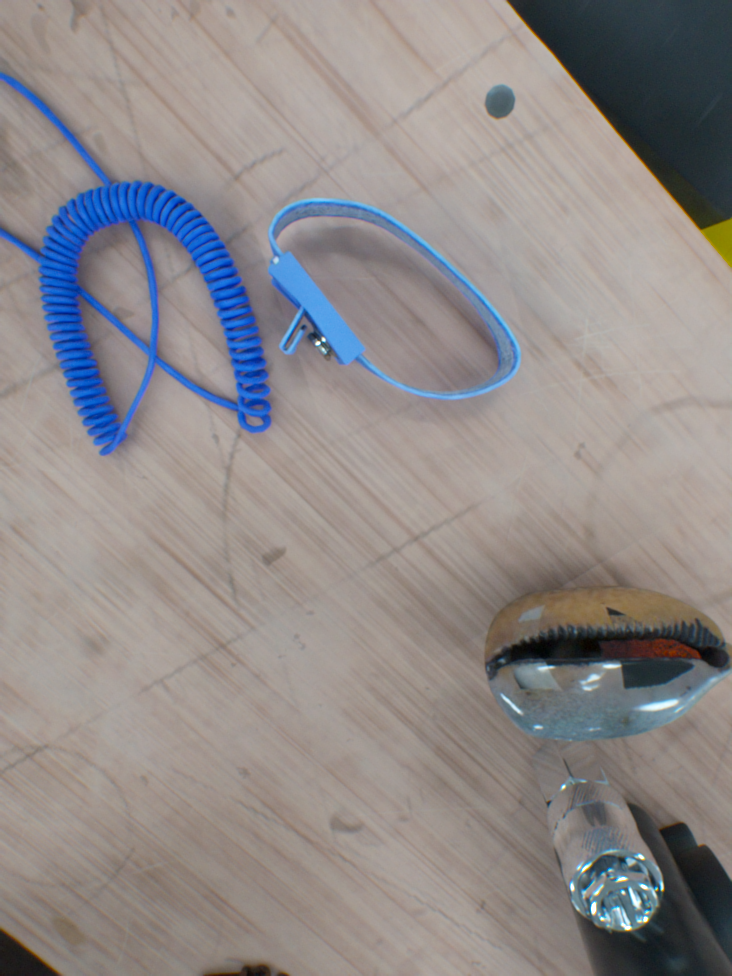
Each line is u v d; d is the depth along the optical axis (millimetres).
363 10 177
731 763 228
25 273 198
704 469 204
